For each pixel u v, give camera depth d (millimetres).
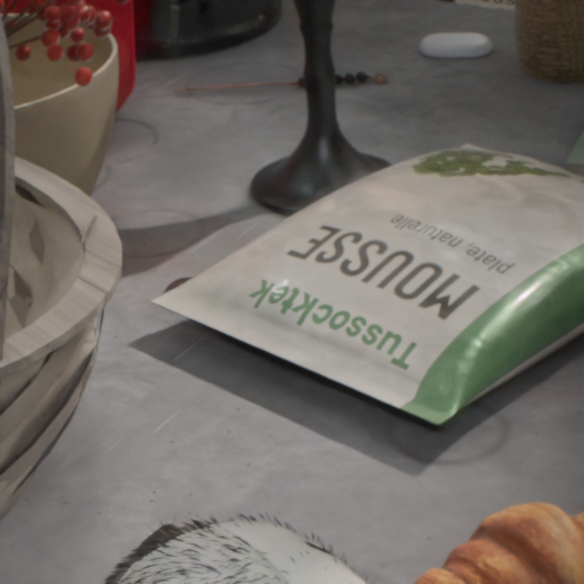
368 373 829
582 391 836
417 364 816
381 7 1354
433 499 774
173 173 1114
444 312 832
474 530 751
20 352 657
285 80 1235
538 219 882
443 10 1334
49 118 924
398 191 922
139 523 785
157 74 1274
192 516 785
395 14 1336
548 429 812
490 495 772
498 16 1310
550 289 842
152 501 799
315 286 870
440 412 796
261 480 803
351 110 1173
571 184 927
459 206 893
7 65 631
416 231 881
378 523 764
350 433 828
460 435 816
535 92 1169
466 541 745
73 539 781
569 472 780
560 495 765
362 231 891
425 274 853
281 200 1044
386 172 957
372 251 877
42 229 833
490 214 884
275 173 1067
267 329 875
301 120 1167
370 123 1150
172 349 917
